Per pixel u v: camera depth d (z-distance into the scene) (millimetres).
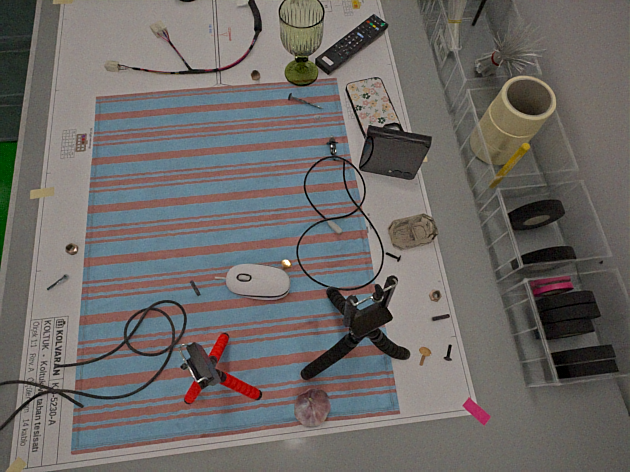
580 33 751
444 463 676
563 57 799
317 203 829
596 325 758
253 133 882
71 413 688
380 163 817
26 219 805
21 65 1532
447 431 692
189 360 555
